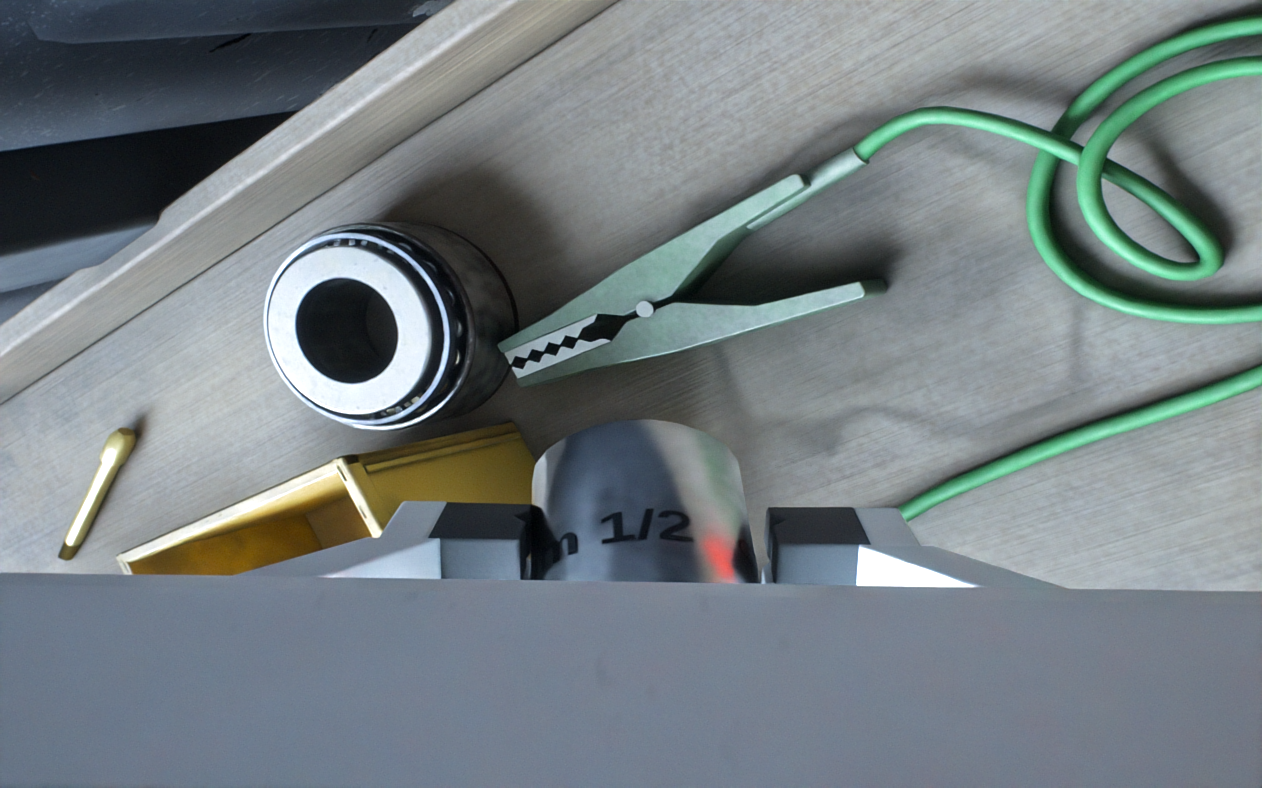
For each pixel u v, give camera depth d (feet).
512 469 1.351
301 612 0.335
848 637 0.323
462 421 1.425
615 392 1.321
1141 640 0.323
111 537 1.756
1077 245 1.075
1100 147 1.005
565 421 1.358
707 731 0.275
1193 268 1.015
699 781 0.255
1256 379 1.009
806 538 0.479
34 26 1.212
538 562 0.486
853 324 1.183
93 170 1.404
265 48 1.579
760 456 1.252
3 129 1.430
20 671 0.300
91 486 1.719
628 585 0.361
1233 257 1.018
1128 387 1.074
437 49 1.218
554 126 1.304
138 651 0.311
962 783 0.255
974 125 1.069
